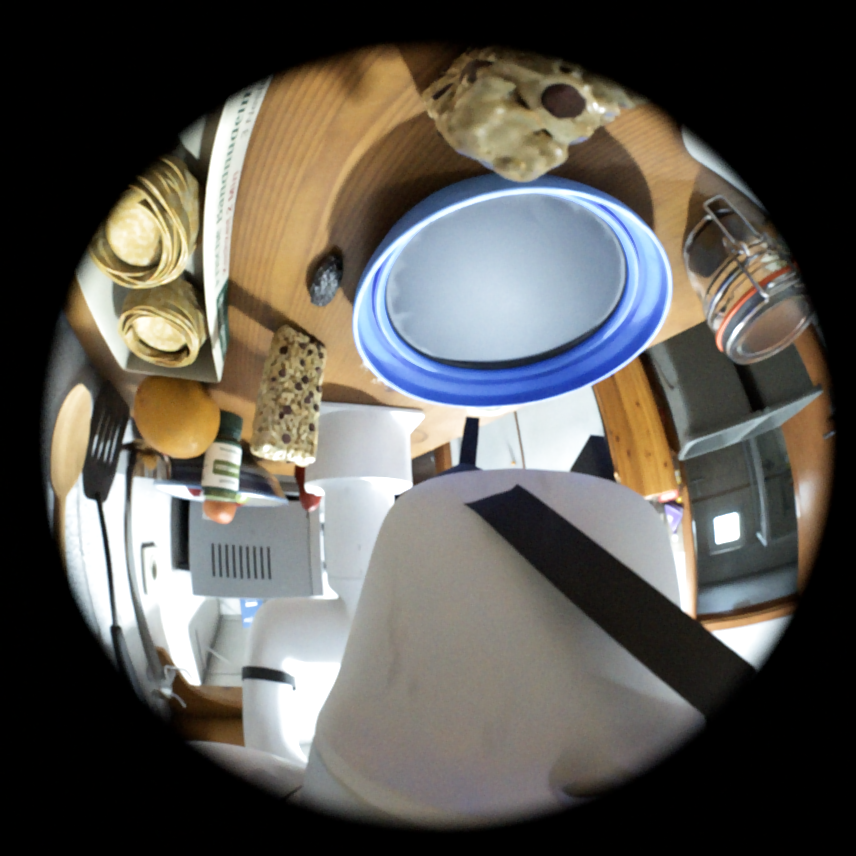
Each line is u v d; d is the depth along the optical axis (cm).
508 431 197.3
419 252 11.7
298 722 92.6
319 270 11.6
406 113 5.2
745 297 6.1
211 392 21.5
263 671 15.8
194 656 36.9
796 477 67.9
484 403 22.8
